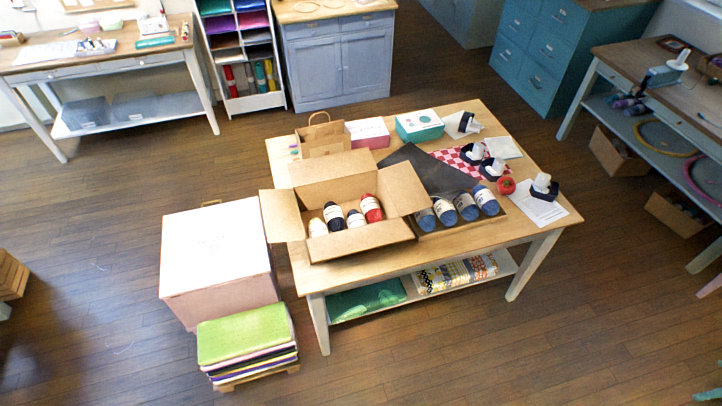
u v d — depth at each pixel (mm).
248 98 3285
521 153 1893
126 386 1950
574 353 2025
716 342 2052
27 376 1989
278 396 1909
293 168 1603
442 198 1603
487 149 1921
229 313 1835
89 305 2245
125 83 3250
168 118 3091
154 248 2502
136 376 1981
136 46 2621
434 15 4642
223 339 1708
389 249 1539
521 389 1914
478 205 1640
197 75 2832
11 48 2641
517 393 1902
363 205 1608
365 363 2007
